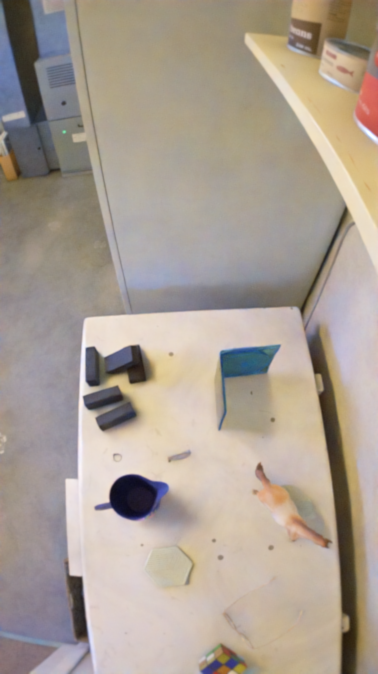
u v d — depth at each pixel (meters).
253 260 0.969
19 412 1.715
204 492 0.779
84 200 2.409
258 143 0.639
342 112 0.261
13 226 2.312
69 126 2.147
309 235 0.885
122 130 0.595
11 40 1.498
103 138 0.606
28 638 1.162
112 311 1.987
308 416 0.860
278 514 0.648
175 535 0.732
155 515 0.753
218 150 0.653
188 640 0.608
